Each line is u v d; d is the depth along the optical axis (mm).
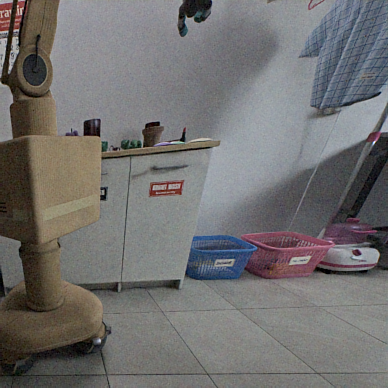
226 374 859
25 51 584
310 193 1556
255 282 1405
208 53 1264
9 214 653
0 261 1372
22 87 616
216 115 1389
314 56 1169
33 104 625
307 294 1253
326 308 1138
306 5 1160
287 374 838
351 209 1541
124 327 1143
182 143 1113
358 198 1502
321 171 1492
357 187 1522
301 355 906
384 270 1400
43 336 801
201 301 1280
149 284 1459
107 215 1207
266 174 1519
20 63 591
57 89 1377
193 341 1020
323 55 1115
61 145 576
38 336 799
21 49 583
